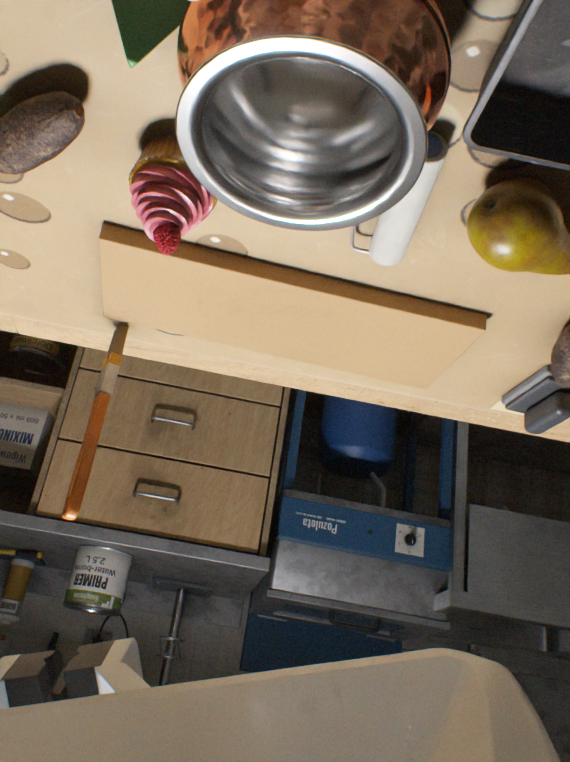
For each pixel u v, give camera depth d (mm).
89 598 1847
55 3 424
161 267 631
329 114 447
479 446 2666
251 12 331
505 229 464
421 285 625
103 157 539
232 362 822
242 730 118
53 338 838
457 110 449
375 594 2026
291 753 109
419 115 335
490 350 708
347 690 125
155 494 1894
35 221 628
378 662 133
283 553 2037
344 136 449
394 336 677
